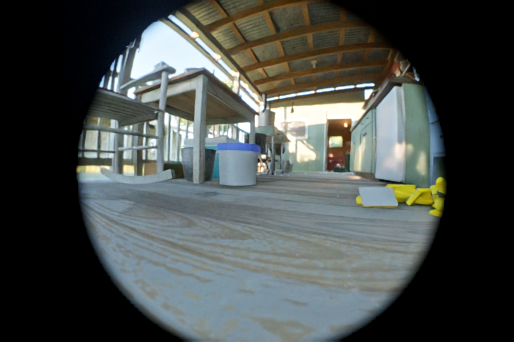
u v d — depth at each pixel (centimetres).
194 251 22.7
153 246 22.6
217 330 10.5
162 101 83.4
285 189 90.9
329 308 12.9
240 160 100.6
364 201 50.8
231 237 27.9
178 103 151.6
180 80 107.7
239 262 20.4
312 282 17.0
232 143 98.4
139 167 128.7
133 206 43.3
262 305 13.5
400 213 43.1
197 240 26.0
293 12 199.2
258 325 11.3
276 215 41.6
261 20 214.4
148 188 77.6
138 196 57.3
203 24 213.4
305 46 275.1
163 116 84.5
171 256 20.6
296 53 288.2
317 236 29.1
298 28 225.8
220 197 62.9
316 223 36.1
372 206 50.1
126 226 29.0
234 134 307.5
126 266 16.8
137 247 21.7
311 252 23.3
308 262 20.7
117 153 96.6
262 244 25.7
